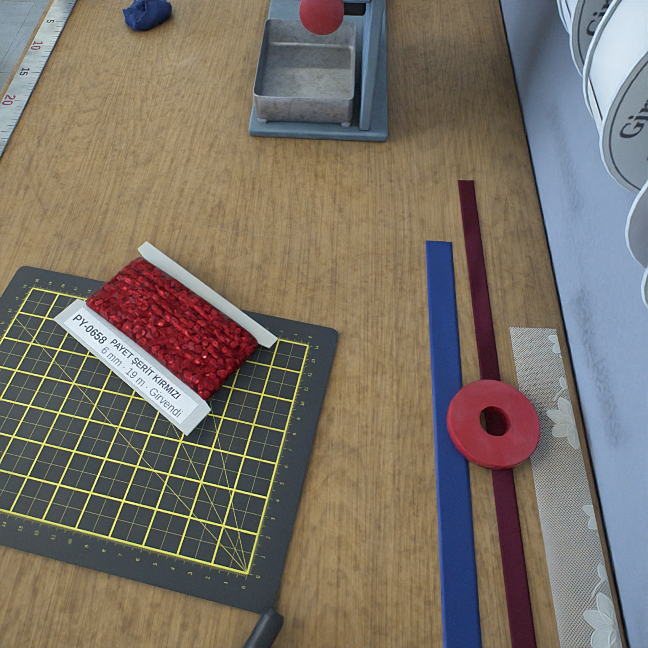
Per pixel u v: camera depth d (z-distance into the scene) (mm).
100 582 351
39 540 361
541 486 383
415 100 589
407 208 512
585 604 346
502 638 337
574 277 440
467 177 532
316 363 427
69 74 607
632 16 143
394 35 648
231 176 531
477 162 543
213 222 502
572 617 343
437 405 413
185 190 521
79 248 486
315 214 507
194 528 365
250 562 355
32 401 410
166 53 627
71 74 607
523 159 545
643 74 139
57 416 404
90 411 406
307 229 498
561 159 477
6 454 390
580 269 430
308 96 574
